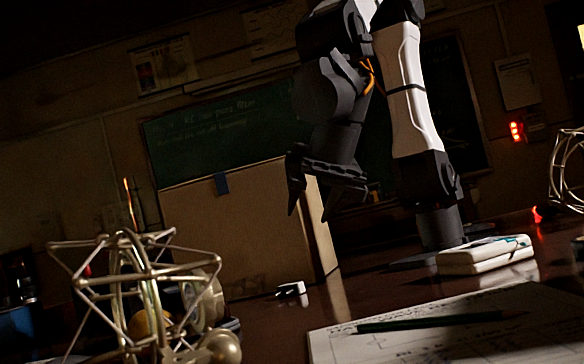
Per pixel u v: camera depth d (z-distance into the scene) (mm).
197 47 6614
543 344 425
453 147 6124
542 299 551
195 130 6603
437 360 447
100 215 6838
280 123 6436
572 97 5927
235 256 1082
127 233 510
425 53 6162
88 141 6854
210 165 6578
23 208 7006
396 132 1019
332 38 818
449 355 452
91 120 6844
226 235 1084
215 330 463
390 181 6239
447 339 496
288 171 860
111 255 566
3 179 7048
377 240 4382
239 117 6514
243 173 1076
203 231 1094
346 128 835
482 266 768
